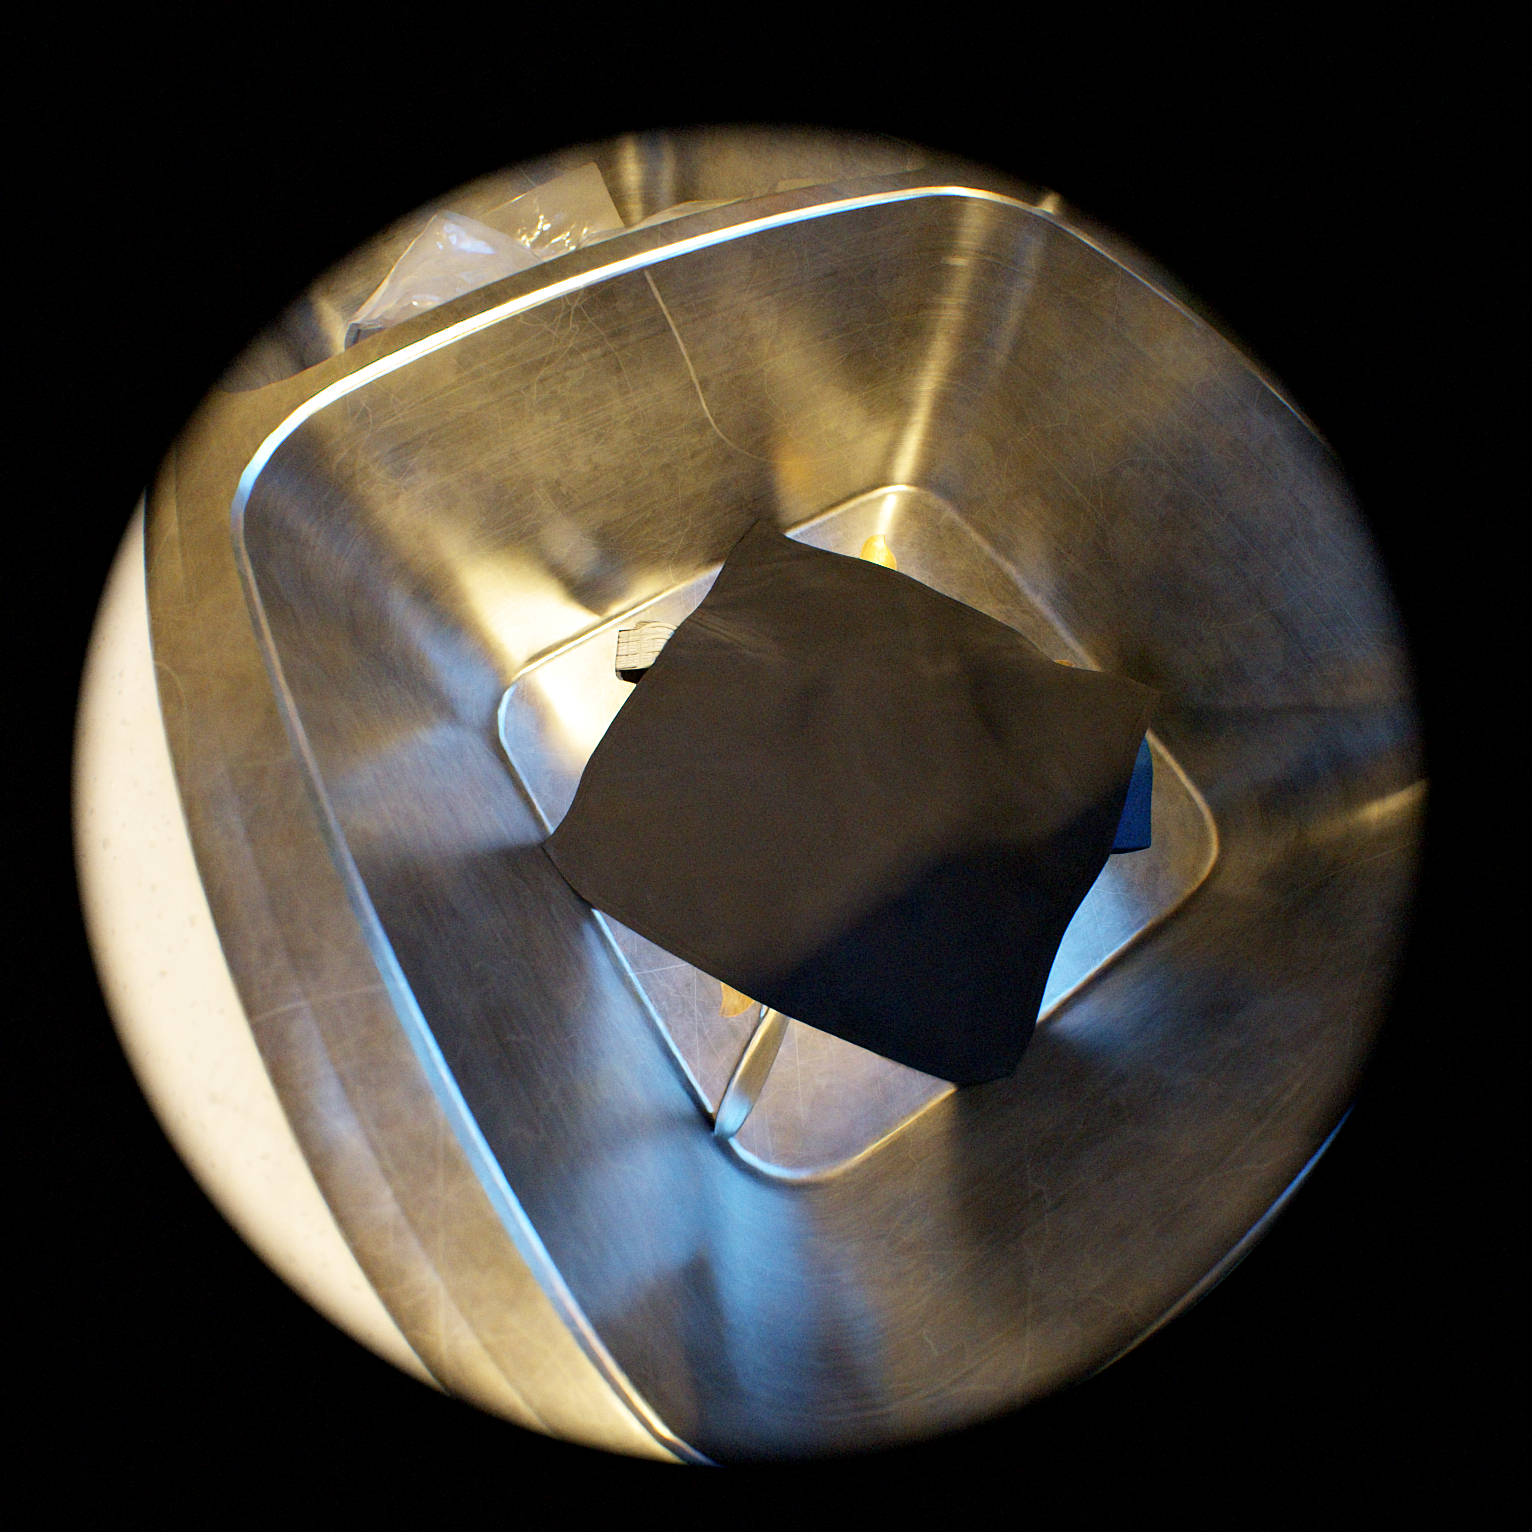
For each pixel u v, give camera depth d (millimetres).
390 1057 118
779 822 317
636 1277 134
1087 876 299
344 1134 112
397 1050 119
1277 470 215
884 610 367
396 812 171
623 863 324
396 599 254
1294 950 204
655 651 328
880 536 391
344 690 183
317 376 182
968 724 333
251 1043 120
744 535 374
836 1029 297
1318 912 214
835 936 305
